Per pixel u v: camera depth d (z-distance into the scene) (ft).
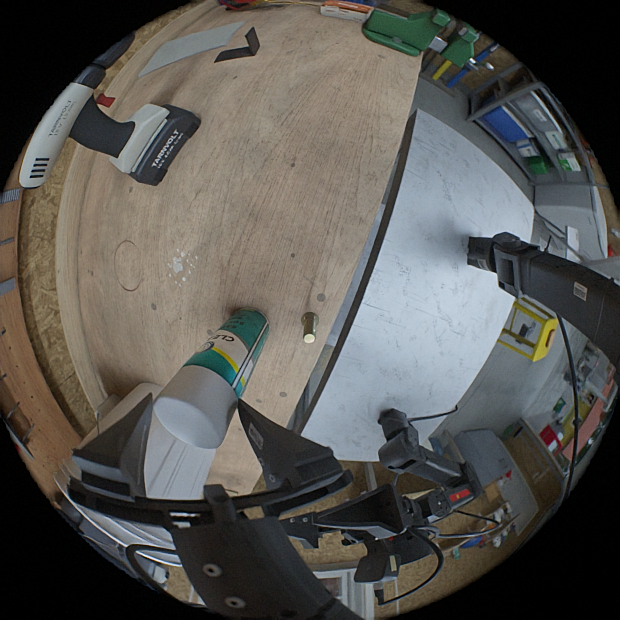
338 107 0.594
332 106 0.593
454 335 1.068
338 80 0.528
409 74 0.456
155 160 0.564
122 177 0.672
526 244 0.474
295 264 0.839
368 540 0.329
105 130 0.237
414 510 0.313
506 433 6.137
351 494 3.767
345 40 0.375
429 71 1.810
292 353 0.977
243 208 0.765
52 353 0.637
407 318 1.039
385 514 0.340
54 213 0.448
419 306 1.014
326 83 0.540
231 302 0.901
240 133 0.646
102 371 1.170
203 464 0.938
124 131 0.327
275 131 0.647
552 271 0.291
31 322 0.394
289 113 0.613
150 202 0.740
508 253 0.521
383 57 0.419
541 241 3.075
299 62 0.480
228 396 0.436
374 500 0.412
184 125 0.534
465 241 0.881
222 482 1.656
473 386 4.744
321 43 0.401
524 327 4.250
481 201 0.789
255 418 0.386
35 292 0.429
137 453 0.193
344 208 0.757
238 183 0.729
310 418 1.303
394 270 0.958
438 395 1.235
